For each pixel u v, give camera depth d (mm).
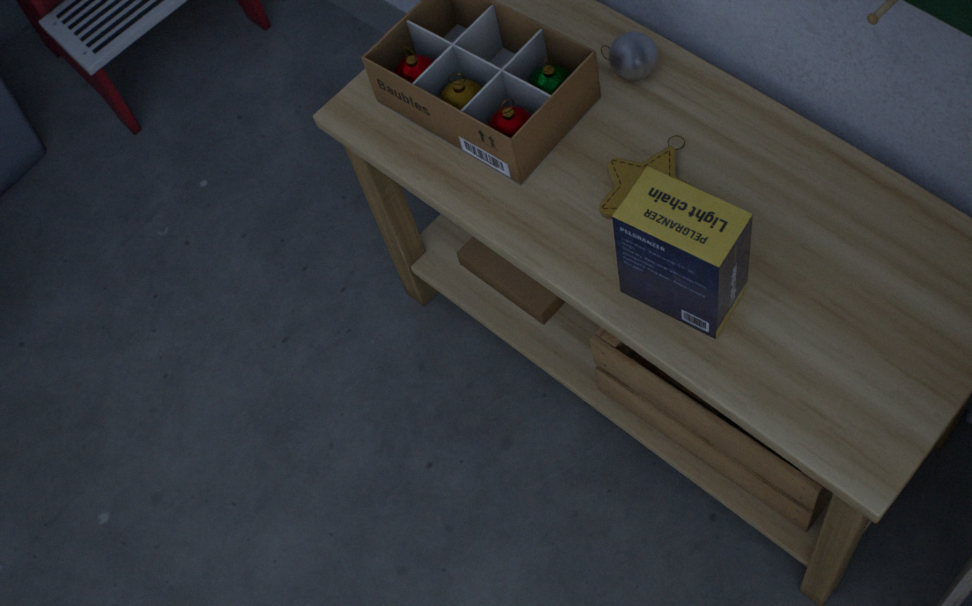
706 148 1339
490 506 1654
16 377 1884
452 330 1802
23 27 2312
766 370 1194
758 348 1207
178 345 1865
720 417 1505
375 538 1655
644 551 1588
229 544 1683
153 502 1734
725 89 1377
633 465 1652
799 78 1344
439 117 1354
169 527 1710
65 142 2127
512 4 1495
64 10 2002
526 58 1363
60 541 1724
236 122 2079
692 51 1466
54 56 2250
